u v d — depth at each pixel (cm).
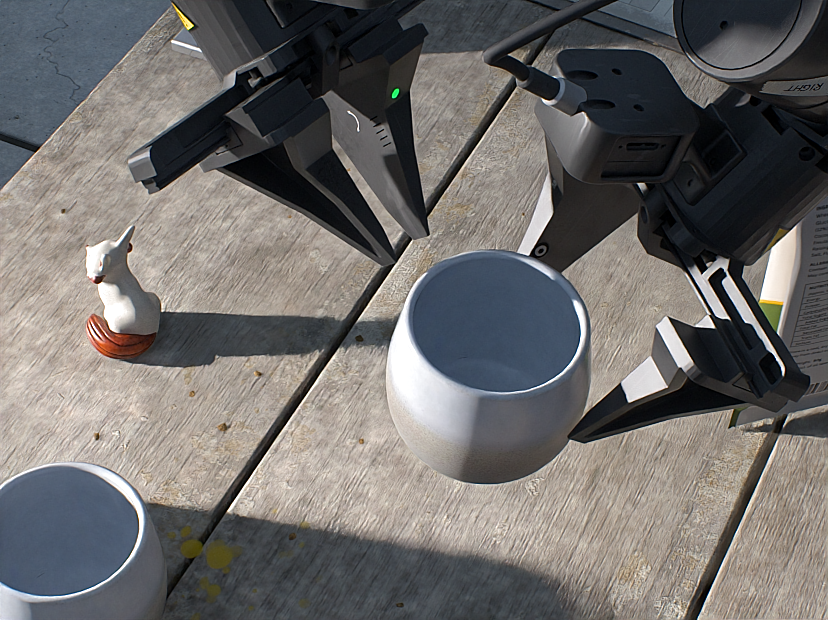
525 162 109.0
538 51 117.0
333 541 90.4
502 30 117.4
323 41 72.6
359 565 89.4
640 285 102.3
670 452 94.3
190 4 72.5
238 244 104.2
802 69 64.1
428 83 113.8
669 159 68.4
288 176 76.5
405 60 74.9
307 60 73.6
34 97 232.1
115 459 93.7
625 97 67.6
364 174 78.3
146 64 114.9
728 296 72.8
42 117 229.6
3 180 221.8
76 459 93.7
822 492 92.7
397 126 76.1
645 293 101.9
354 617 87.4
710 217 71.9
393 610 87.7
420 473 93.3
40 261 103.2
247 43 72.2
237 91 73.4
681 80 114.2
